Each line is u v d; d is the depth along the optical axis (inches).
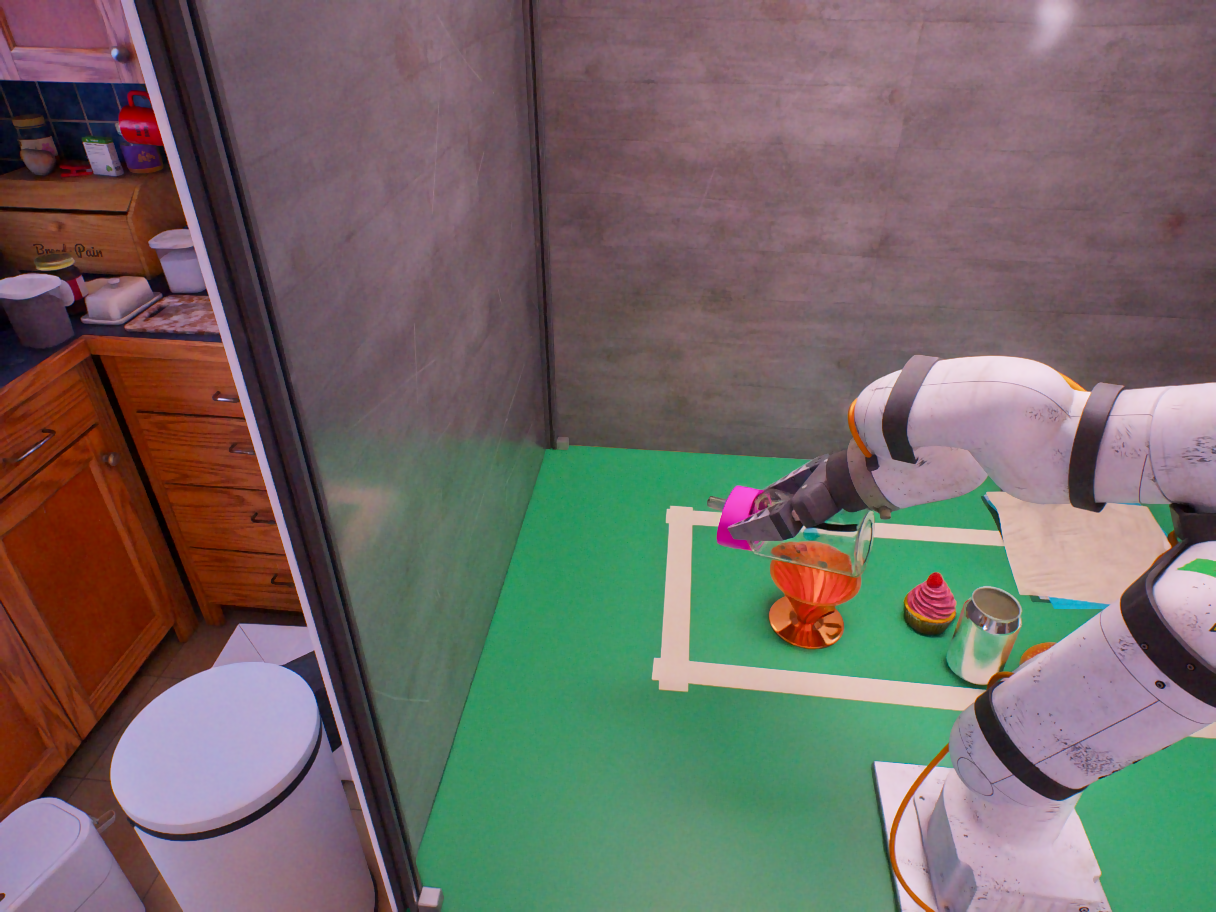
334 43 20.59
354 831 59.16
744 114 43.46
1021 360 22.87
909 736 36.68
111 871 58.34
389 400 25.96
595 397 54.39
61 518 68.24
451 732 36.03
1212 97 40.69
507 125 39.39
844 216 45.93
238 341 16.82
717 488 52.51
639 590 44.55
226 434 73.10
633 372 53.01
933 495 26.89
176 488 77.54
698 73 42.57
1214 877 31.34
